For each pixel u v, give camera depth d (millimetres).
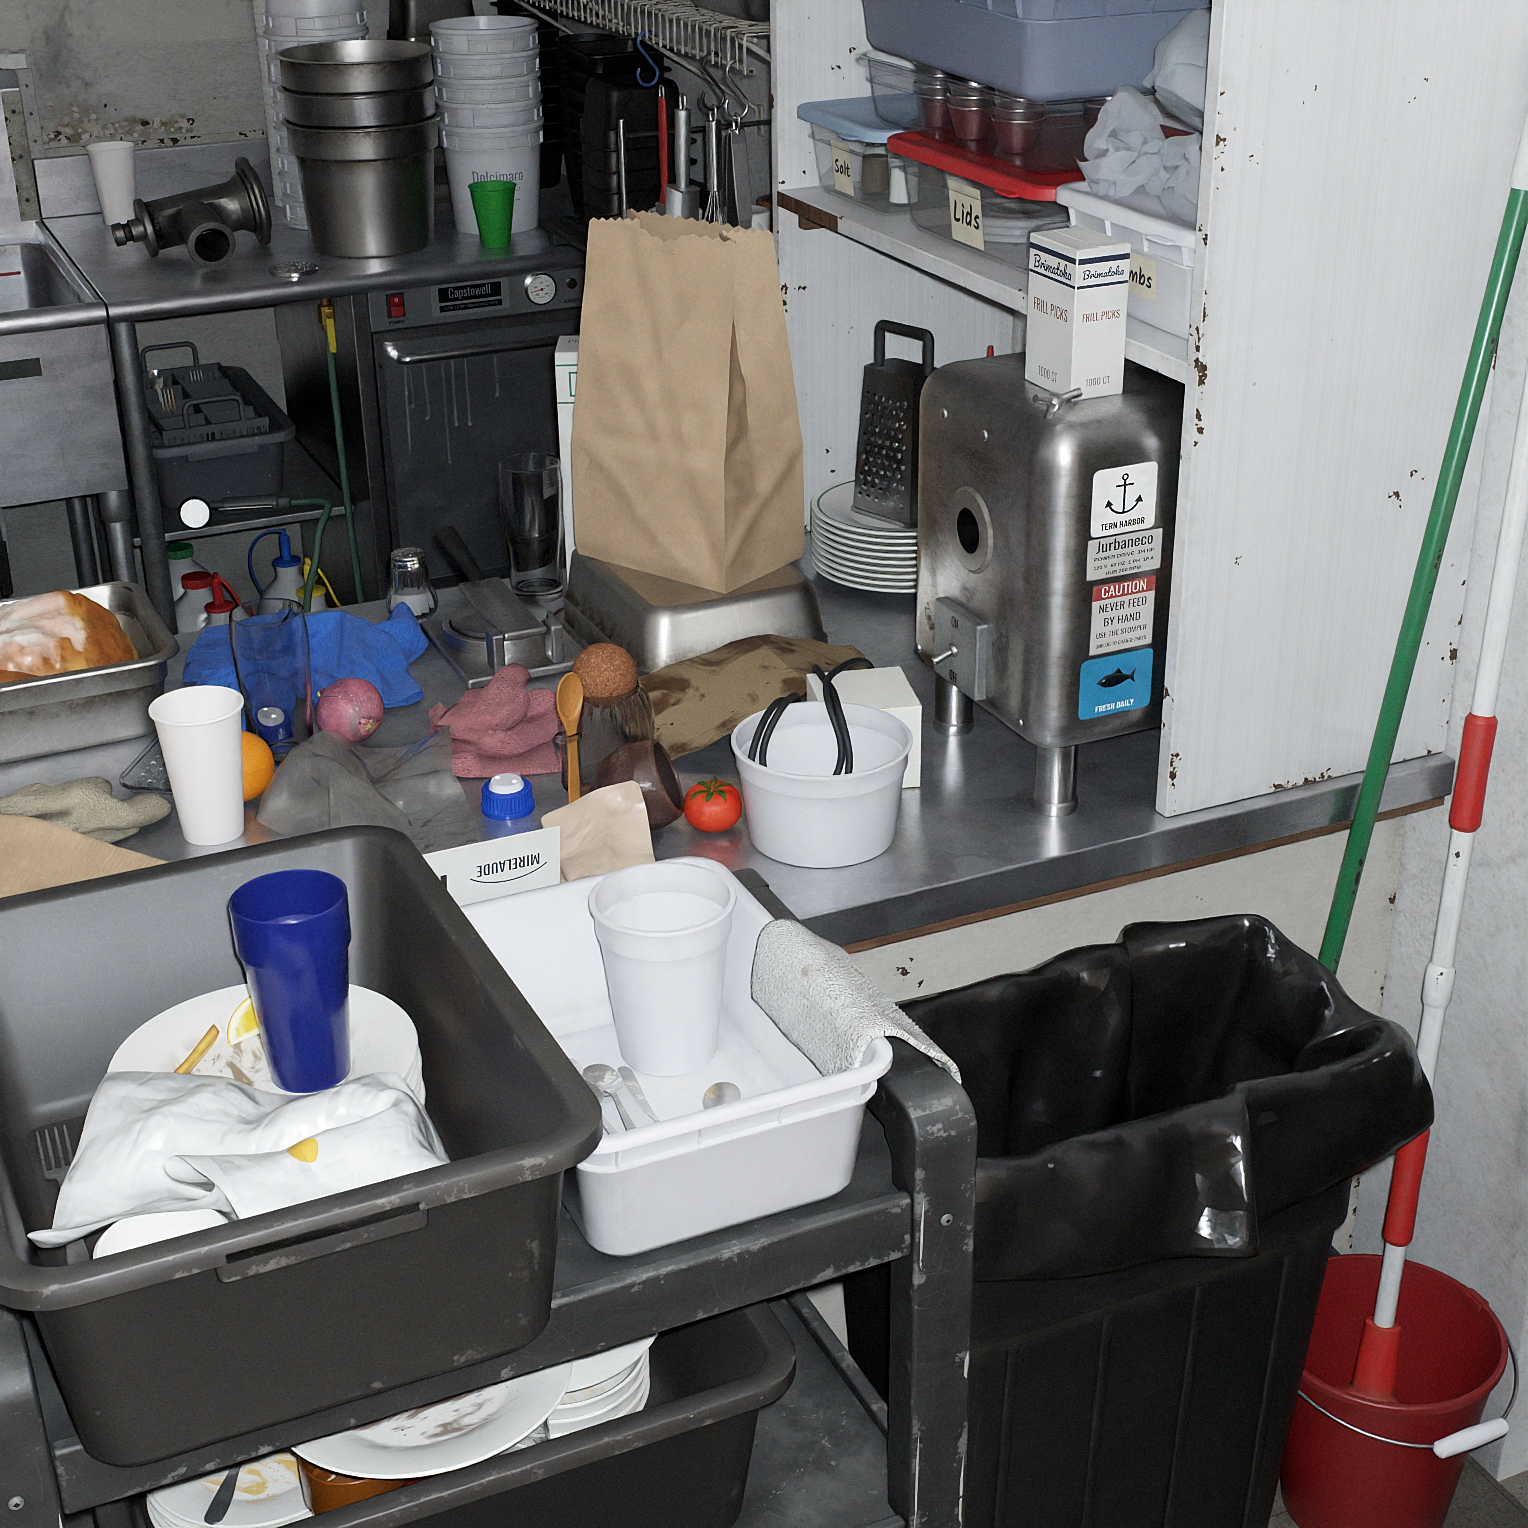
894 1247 1636
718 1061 1802
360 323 3775
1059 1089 2169
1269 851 2332
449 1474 1584
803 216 2684
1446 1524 2428
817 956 1701
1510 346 2120
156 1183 1546
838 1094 1580
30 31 4039
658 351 2446
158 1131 1554
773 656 2418
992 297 2309
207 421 4034
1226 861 2312
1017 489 2073
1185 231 1998
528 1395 1655
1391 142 1983
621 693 2214
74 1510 1423
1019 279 2307
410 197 3807
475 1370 1516
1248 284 1980
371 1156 1489
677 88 3597
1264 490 2080
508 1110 1535
